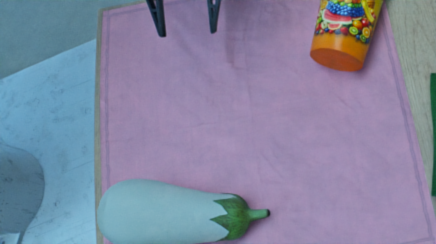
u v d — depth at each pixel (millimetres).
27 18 1595
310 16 631
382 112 589
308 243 532
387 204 551
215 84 592
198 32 616
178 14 624
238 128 574
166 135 567
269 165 561
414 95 600
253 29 621
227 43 613
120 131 566
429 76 609
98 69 594
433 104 590
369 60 613
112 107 576
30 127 693
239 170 557
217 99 585
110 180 545
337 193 553
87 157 682
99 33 611
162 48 606
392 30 630
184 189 500
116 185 474
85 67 731
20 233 630
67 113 704
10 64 1531
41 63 731
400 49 621
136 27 616
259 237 532
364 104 591
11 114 699
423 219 547
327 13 558
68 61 734
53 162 676
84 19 1601
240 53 608
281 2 637
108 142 561
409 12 640
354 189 556
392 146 575
